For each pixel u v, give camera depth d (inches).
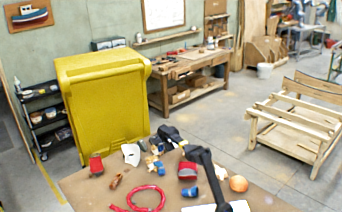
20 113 121.19
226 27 208.63
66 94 80.67
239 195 54.20
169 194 55.72
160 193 55.48
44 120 116.46
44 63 121.80
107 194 56.79
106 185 59.43
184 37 179.84
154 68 142.08
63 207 92.43
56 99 131.68
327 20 287.29
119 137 101.86
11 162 118.86
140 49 157.44
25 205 93.11
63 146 129.97
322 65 224.95
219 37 196.28
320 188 92.06
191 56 159.03
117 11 139.03
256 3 219.57
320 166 103.51
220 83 180.79
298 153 102.43
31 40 114.23
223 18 201.08
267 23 227.61
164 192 56.34
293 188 94.00
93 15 130.67
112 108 94.91
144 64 87.67
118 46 138.32
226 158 113.39
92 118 92.69
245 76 208.61
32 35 113.80
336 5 273.87
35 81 121.55
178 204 53.03
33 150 127.88
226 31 210.33
